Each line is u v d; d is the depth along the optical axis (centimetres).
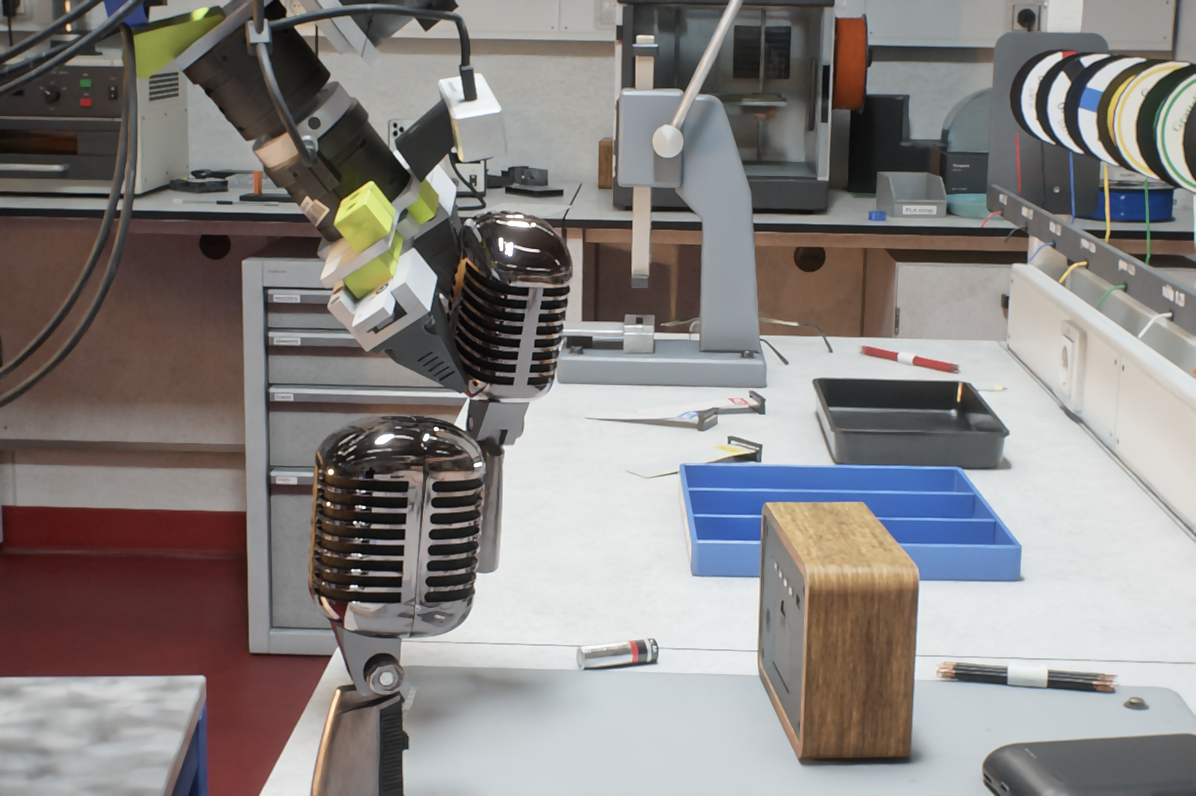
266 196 387.8
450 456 88.4
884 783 99.1
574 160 443.6
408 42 439.9
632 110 201.9
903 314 373.5
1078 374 187.4
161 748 114.3
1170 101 152.3
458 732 105.1
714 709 109.2
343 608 88.4
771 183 378.1
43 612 417.4
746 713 108.7
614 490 159.6
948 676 115.0
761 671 113.8
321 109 99.4
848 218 375.4
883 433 167.6
